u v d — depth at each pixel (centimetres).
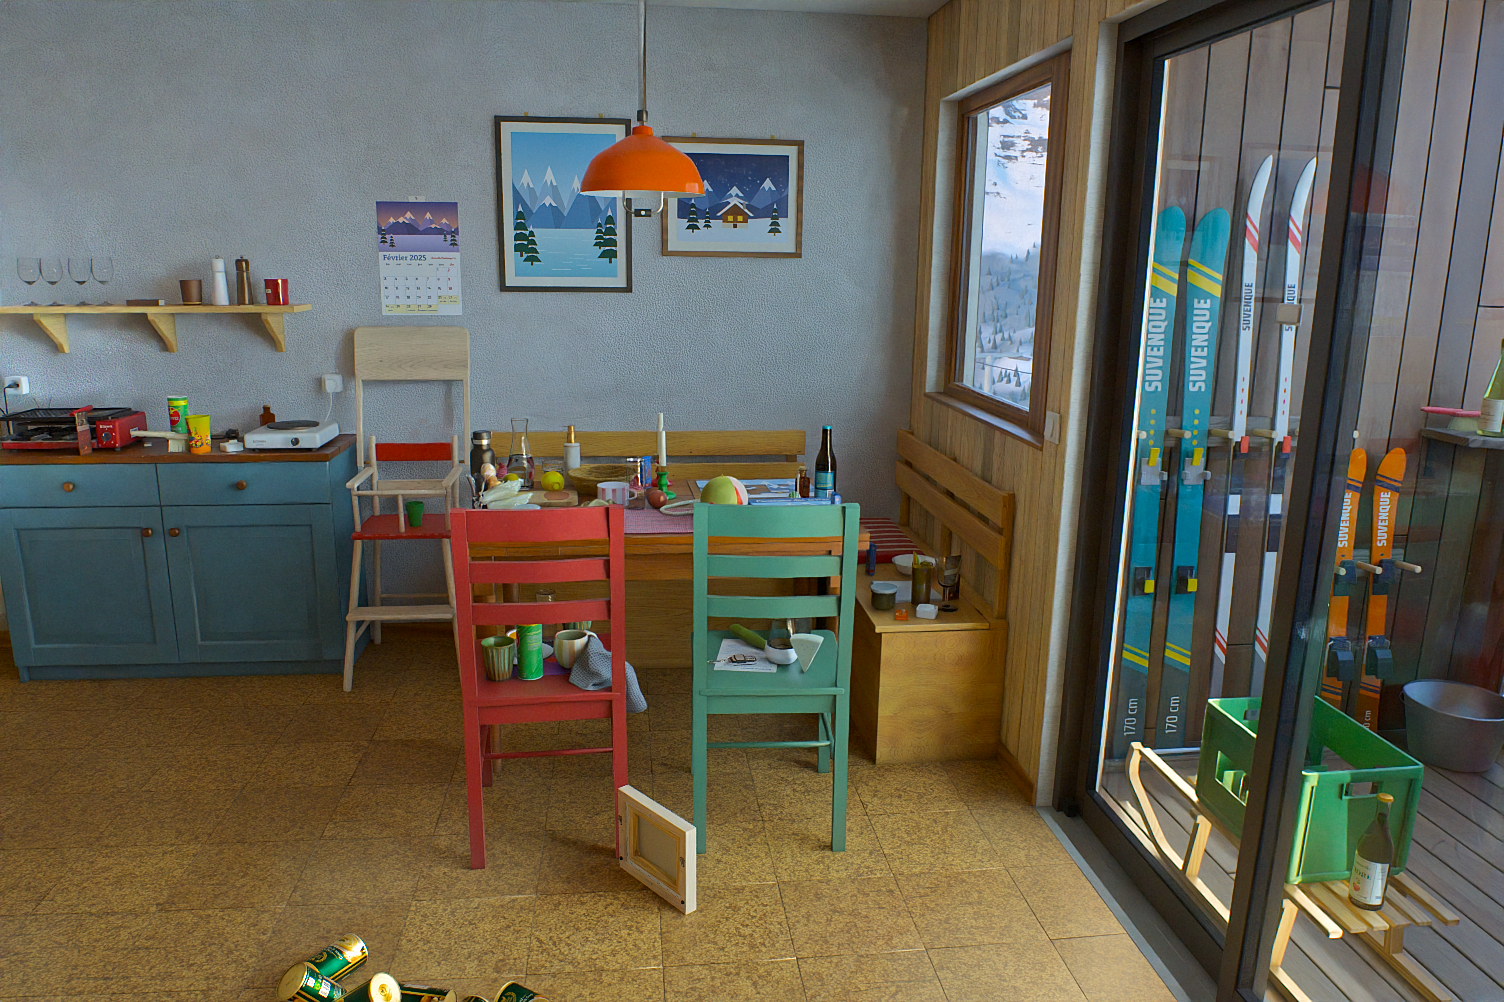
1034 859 273.7
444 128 382.4
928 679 320.2
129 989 217.0
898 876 265.6
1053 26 278.1
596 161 303.6
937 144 385.9
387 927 241.0
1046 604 290.3
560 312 402.9
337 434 389.2
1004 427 322.4
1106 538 276.0
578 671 271.8
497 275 396.8
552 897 254.3
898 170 406.0
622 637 260.1
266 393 396.3
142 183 373.7
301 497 367.0
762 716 358.4
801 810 297.2
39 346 382.0
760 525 253.1
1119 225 260.2
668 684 384.1
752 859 272.3
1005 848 278.8
